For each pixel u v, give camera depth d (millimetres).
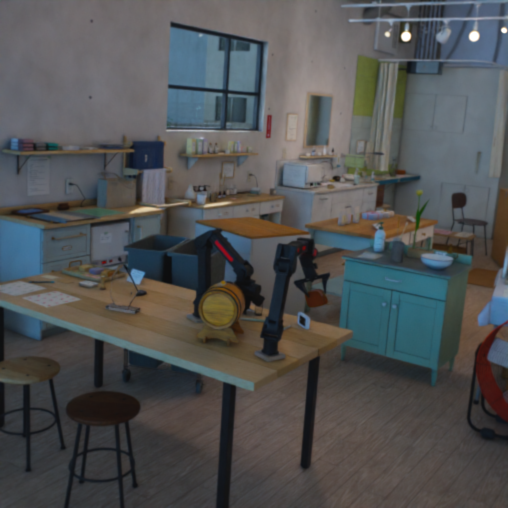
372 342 4769
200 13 6563
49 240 4854
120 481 2905
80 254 5116
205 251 3197
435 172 10852
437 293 4452
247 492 3182
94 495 3078
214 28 6774
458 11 10676
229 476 2809
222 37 7045
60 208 5383
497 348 3821
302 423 3920
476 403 4337
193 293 3735
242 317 3367
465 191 10623
